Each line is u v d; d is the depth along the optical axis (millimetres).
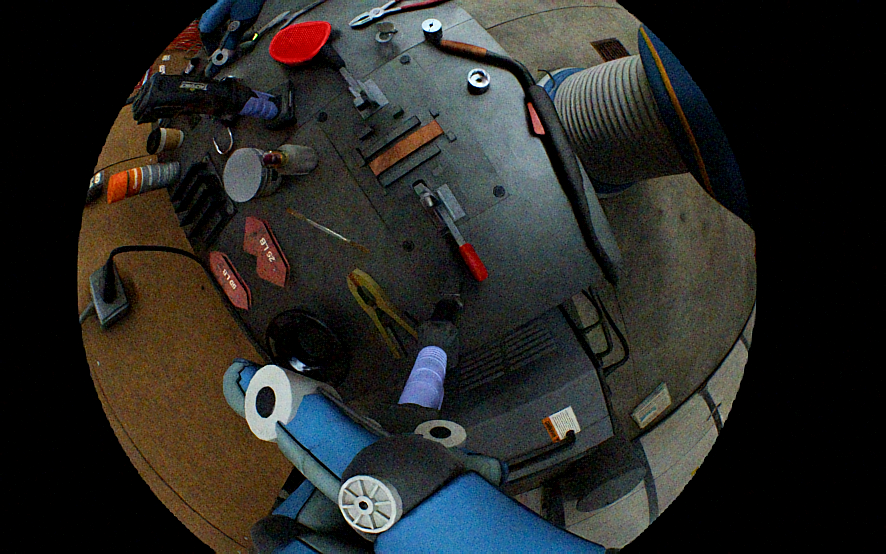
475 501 54
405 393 233
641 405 1445
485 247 471
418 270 500
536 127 379
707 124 198
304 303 555
